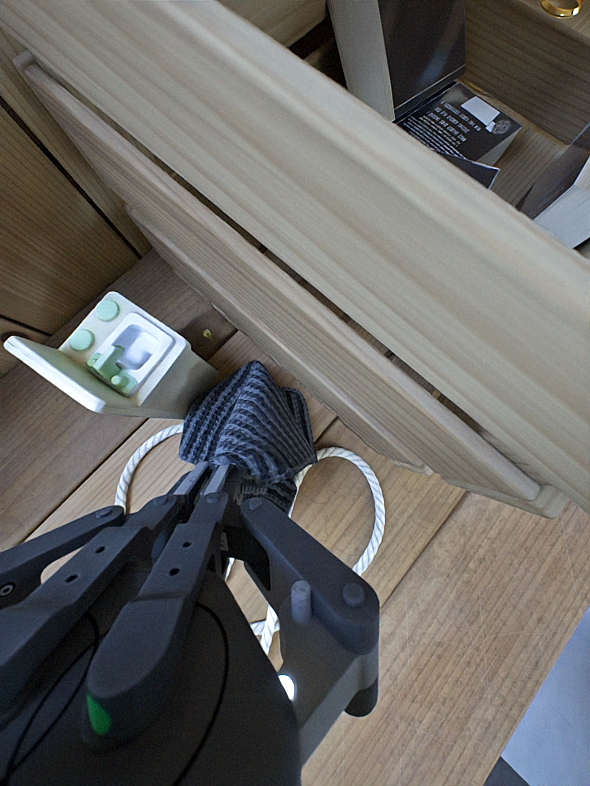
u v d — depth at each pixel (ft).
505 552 0.845
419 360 0.253
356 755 0.739
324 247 0.223
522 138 1.118
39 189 0.681
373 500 0.868
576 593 0.826
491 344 0.175
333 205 0.180
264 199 0.231
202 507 0.311
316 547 0.241
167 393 0.689
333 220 0.191
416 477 0.884
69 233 0.800
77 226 0.804
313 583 0.203
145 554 0.258
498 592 0.823
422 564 0.834
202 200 0.892
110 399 0.531
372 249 0.185
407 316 0.215
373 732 0.750
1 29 0.490
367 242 0.184
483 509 0.868
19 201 0.668
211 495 0.329
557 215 0.723
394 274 0.189
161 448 0.889
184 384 0.747
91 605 0.193
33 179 0.660
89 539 0.274
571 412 0.171
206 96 0.186
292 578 0.221
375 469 0.887
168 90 0.210
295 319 0.420
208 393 0.833
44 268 0.813
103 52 0.233
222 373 0.941
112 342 0.625
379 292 0.217
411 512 0.863
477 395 0.230
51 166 0.669
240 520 0.309
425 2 0.791
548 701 2.544
